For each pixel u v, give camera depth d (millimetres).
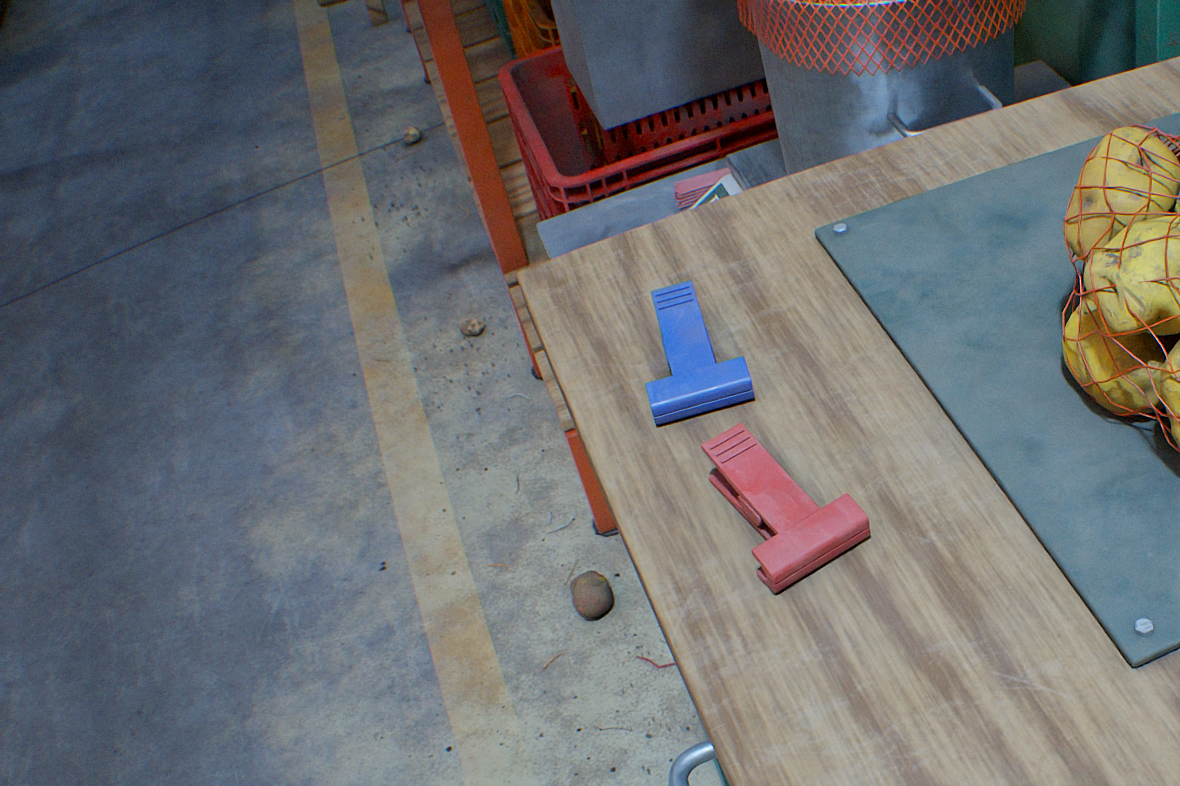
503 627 1745
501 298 2224
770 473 617
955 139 829
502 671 1697
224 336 2241
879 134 1108
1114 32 1463
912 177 803
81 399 2170
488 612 1764
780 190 806
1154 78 864
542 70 1726
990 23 1079
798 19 1032
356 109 2751
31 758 1649
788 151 1181
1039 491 617
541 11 1809
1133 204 602
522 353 2119
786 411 674
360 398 2085
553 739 1622
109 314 2338
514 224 1878
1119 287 576
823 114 1107
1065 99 852
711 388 667
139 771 1626
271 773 1613
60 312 2368
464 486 1928
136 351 2245
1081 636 569
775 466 619
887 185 800
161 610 1814
